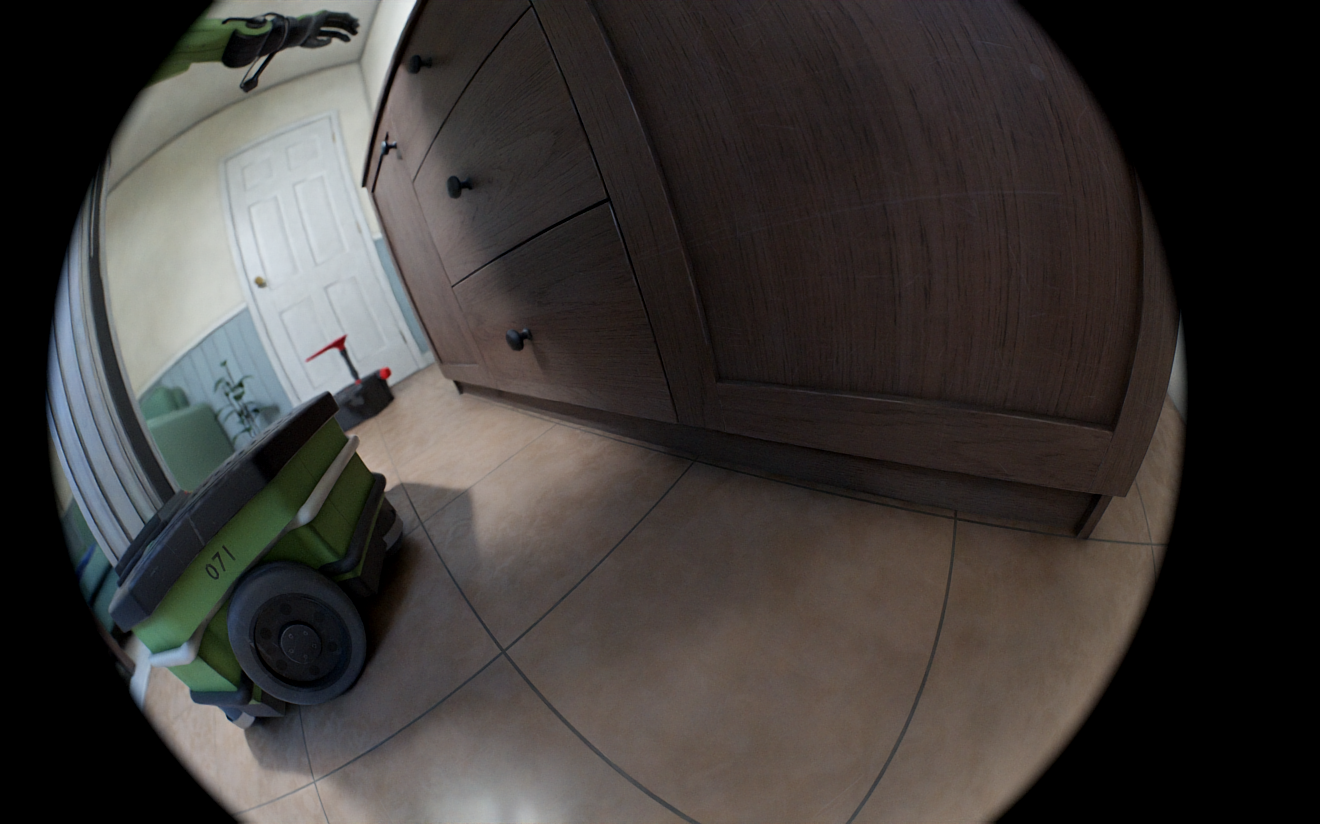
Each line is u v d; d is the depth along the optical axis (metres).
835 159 0.138
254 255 1.078
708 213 0.217
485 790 0.117
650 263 0.268
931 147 0.093
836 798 0.065
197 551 0.106
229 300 1.011
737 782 0.103
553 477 0.468
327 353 1.535
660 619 0.236
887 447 0.200
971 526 0.172
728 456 0.374
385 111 0.421
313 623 0.195
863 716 0.108
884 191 0.129
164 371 0.692
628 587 0.274
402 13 0.643
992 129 0.056
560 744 0.154
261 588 0.155
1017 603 0.093
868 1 0.052
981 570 0.137
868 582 0.191
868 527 0.232
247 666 0.105
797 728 0.122
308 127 1.055
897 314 0.162
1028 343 0.097
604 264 0.303
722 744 0.131
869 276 0.164
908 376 0.174
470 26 0.202
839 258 0.172
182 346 0.793
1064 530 0.094
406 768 0.124
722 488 0.347
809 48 0.100
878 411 0.195
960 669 0.091
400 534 0.398
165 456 0.457
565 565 0.318
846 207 0.151
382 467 0.716
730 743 0.130
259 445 0.192
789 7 0.085
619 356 0.362
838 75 0.102
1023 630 0.073
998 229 0.087
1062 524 0.097
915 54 0.060
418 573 0.355
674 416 0.353
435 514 0.468
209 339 0.941
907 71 0.072
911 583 0.169
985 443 0.137
